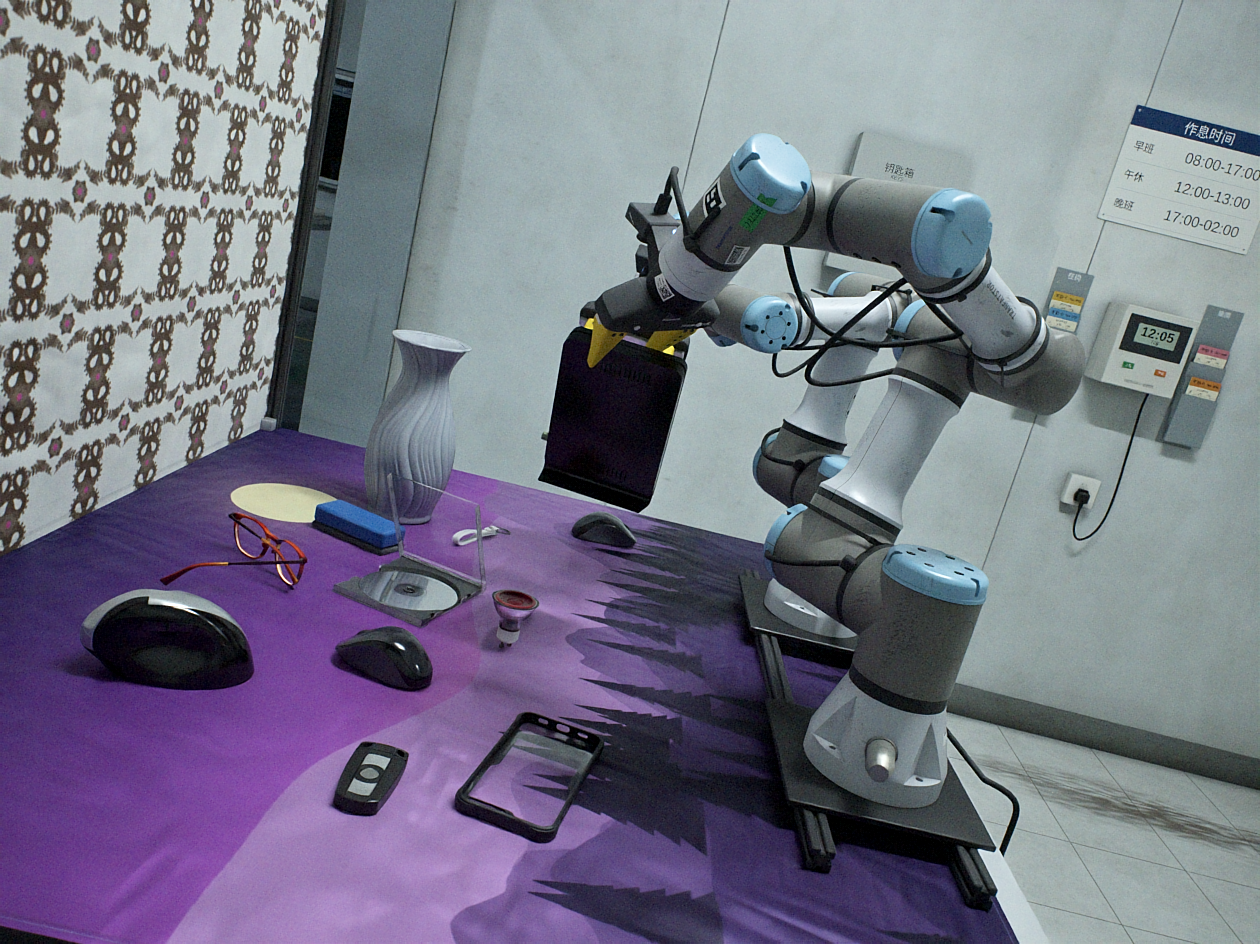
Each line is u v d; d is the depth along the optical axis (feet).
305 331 21.158
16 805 2.029
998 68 8.386
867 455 3.019
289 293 4.882
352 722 2.625
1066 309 8.797
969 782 8.483
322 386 9.167
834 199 2.509
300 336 20.484
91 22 2.849
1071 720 9.761
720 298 3.709
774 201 2.380
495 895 2.115
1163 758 9.802
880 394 9.108
